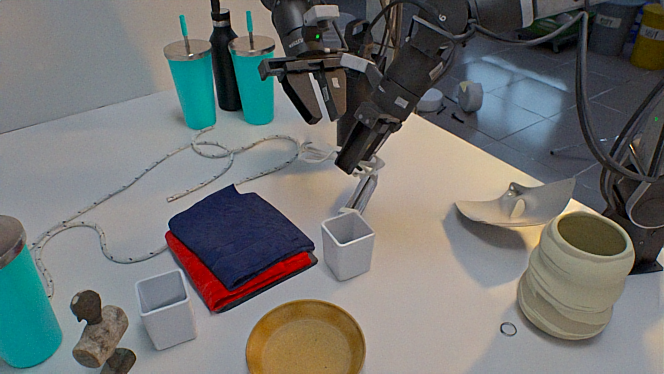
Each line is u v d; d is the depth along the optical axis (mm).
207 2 1196
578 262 531
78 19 1047
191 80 986
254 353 580
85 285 692
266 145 1008
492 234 771
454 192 864
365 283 689
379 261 725
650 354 586
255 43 994
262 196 862
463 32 551
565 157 2340
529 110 2752
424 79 578
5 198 868
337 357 585
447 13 542
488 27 546
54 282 697
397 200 847
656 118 595
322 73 678
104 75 1137
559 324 579
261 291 675
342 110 668
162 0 1131
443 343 604
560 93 2933
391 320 635
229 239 706
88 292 497
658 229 666
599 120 2645
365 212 821
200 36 1229
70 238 776
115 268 719
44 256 742
